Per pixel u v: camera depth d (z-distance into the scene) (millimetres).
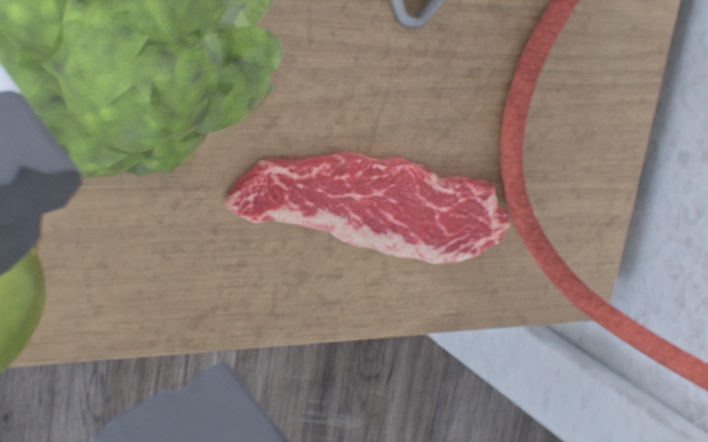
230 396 99
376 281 549
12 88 108
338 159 508
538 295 599
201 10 320
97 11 321
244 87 357
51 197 107
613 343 655
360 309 550
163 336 506
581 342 678
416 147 535
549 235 589
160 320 503
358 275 543
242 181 494
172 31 319
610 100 579
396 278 554
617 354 652
